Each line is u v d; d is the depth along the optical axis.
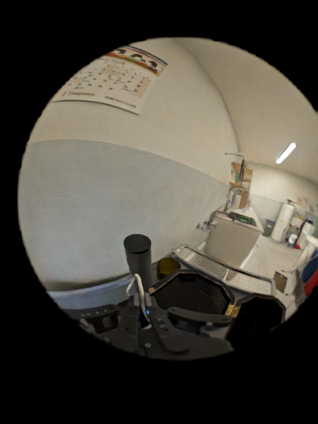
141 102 0.167
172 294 0.146
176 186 0.410
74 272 0.097
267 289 0.468
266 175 2.281
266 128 0.778
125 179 0.231
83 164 0.129
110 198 0.208
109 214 0.213
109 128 0.146
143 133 0.226
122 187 0.230
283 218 1.598
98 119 0.111
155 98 0.193
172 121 0.287
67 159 0.089
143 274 0.129
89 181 0.152
